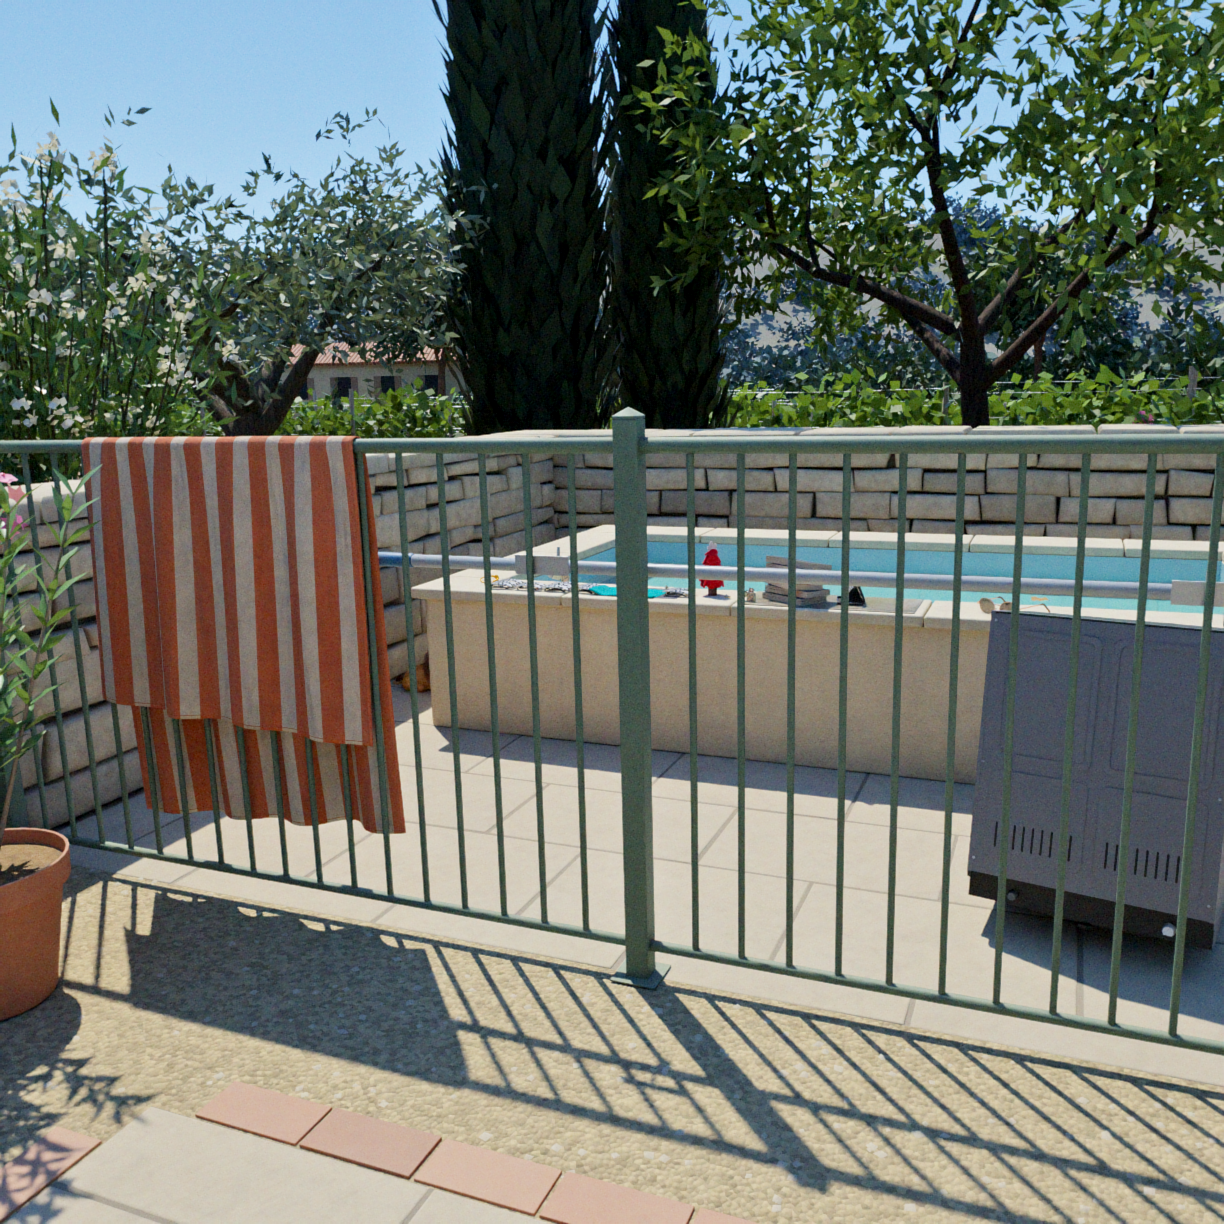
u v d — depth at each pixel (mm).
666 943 2276
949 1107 1874
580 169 8332
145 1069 2038
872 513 5461
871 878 2732
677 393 10084
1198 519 4924
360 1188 1717
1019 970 2293
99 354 5332
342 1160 1784
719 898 2645
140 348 5249
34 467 5589
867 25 6568
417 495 4807
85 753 3245
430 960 2398
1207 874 2180
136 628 2653
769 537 4946
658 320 9902
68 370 5144
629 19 9678
